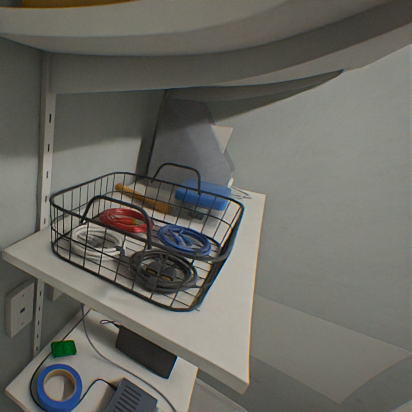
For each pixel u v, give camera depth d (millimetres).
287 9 211
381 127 850
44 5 325
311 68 576
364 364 1056
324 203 927
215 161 777
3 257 484
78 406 653
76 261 469
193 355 327
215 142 761
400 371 1031
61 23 280
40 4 327
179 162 832
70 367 709
